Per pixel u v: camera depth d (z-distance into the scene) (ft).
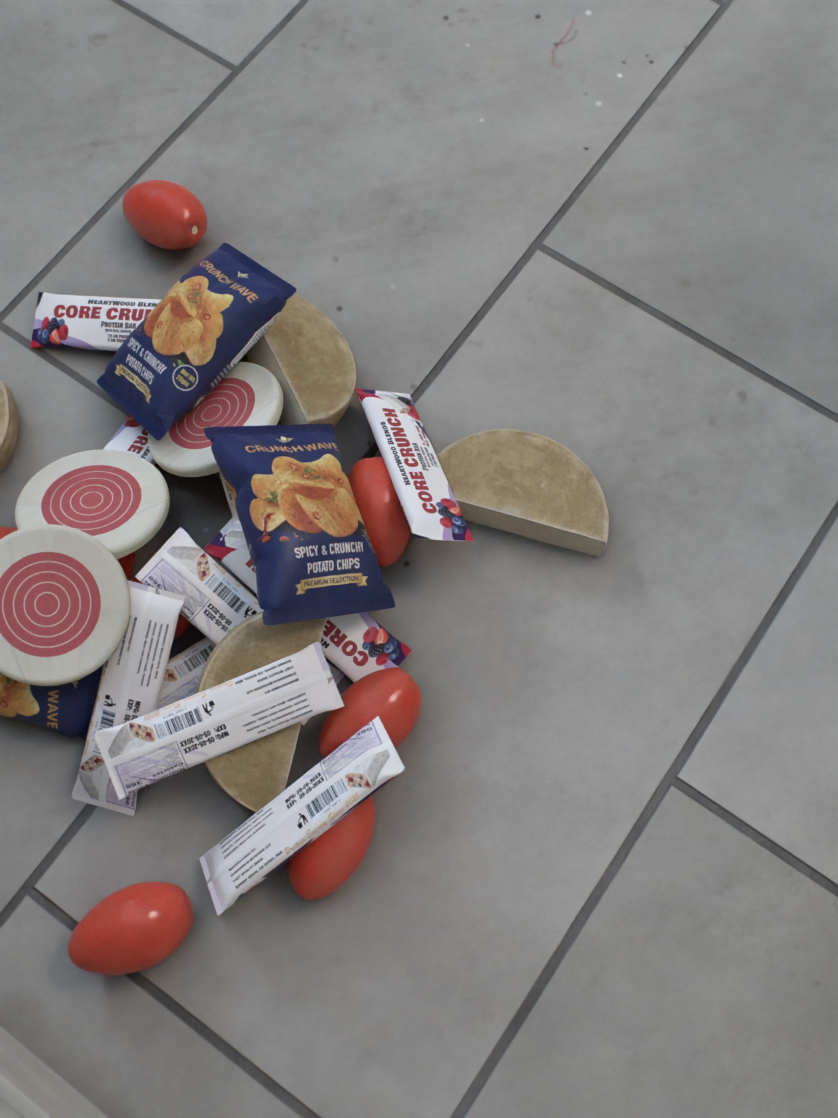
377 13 3.242
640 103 3.128
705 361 2.848
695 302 2.908
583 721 2.534
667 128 3.098
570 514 2.610
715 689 2.558
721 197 3.019
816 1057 2.295
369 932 2.382
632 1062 2.294
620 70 3.168
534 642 2.598
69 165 3.063
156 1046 2.307
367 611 2.443
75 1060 2.299
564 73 3.165
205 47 3.202
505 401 2.812
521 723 2.533
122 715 2.430
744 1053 2.299
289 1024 2.321
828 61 3.176
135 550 2.454
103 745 2.319
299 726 2.395
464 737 2.523
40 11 3.250
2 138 3.095
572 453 2.671
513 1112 2.263
